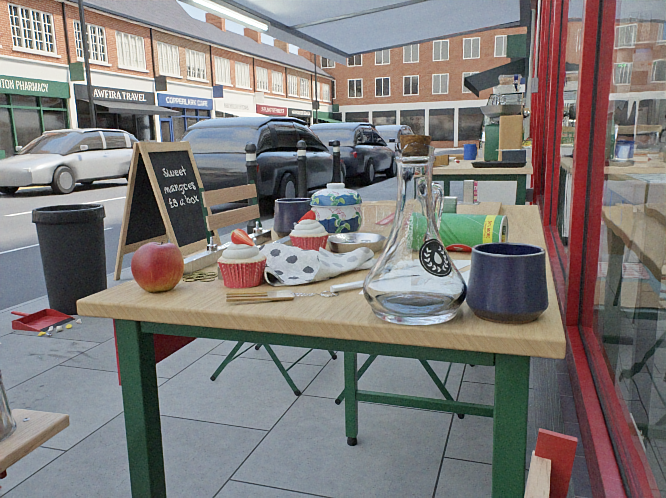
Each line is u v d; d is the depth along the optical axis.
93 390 2.380
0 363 2.703
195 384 2.412
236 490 1.678
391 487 1.675
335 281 0.823
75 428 2.068
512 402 0.633
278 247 0.890
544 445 0.356
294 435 1.979
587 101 1.100
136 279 0.773
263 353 2.742
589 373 0.952
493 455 0.652
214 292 0.779
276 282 0.815
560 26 2.300
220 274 0.848
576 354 1.035
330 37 7.610
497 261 0.608
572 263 1.164
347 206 1.108
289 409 2.169
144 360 0.793
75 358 2.740
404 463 1.795
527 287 0.606
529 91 7.216
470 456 1.827
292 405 2.201
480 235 0.964
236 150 8.001
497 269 0.609
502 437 0.644
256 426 2.047
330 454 1.855
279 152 8.561
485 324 0.622
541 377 1.685
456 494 1.637
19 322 3.170
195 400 2.264
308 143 9.818
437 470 1.754
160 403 2.246
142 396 0.794
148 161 4.002
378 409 2.152
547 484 0.331
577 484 0.755
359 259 0.880
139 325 0.779
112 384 2.434
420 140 0.613
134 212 4.221
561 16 2.293
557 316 0.644
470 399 2.218
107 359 2.716
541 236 1.144
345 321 0.644
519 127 2.863
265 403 2.223
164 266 0.765
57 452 1.912
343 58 8.905
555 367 1.141
